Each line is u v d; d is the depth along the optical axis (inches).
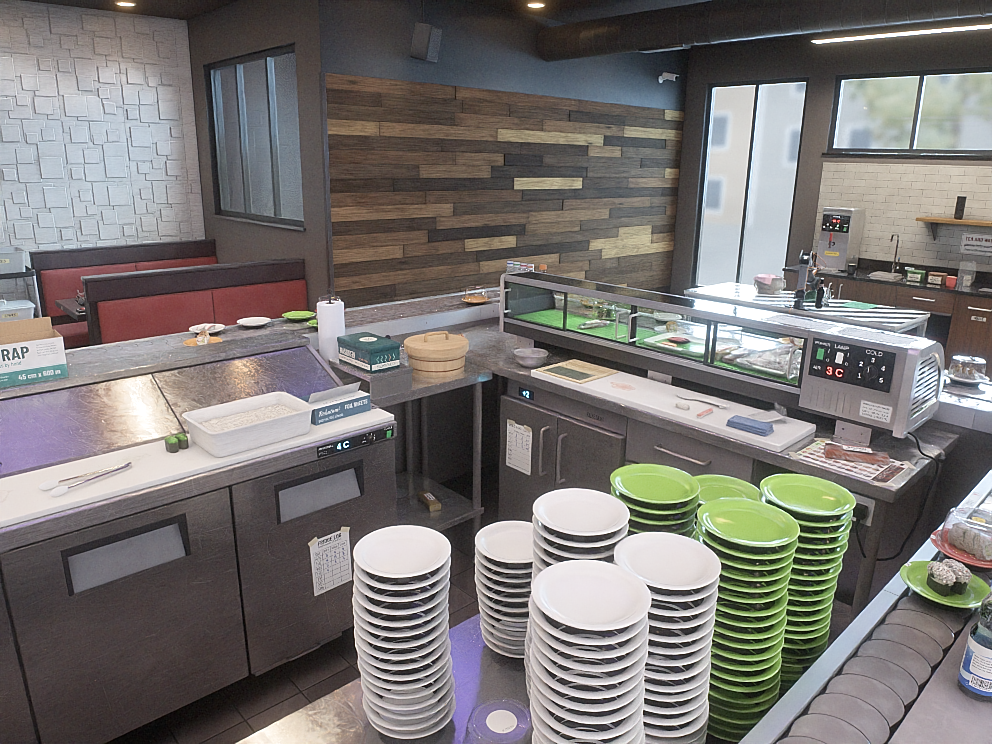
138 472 78.35
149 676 80.84
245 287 197.70
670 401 98.47
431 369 113.97
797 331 89.60
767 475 92.66
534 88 238.12
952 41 223.65
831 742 36.42
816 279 226.32
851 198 255.74
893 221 246.64
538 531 41.98
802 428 88.95
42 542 69.97
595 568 37.04
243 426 83.13
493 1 211.60
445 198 222.59
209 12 228.96
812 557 43.68
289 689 96.32
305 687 96.79
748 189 286.63
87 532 72.80
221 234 252.30
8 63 210.39
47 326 91.91
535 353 120.17
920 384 89.40
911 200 241.15
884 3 157.41
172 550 80.12
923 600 48.52
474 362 122.30
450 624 111.03
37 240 226.47
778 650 42.04
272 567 89.29
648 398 99.60
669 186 303.77
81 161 230.27
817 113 259.36
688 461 96.19
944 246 236.15
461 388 147.90
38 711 72.94
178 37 242.53
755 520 42.79
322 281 203.98
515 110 234.55
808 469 80.96
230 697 94.57
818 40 225.01
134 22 231.61
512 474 122.53
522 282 124.72
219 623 85.74
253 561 87.21
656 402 97.97
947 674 41.17
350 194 199.47
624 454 104.67
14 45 210.77
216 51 229.92
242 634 88.30
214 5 219.52
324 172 192.34
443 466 149.15
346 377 112.94
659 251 308.56
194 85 247.78
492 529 53.04
